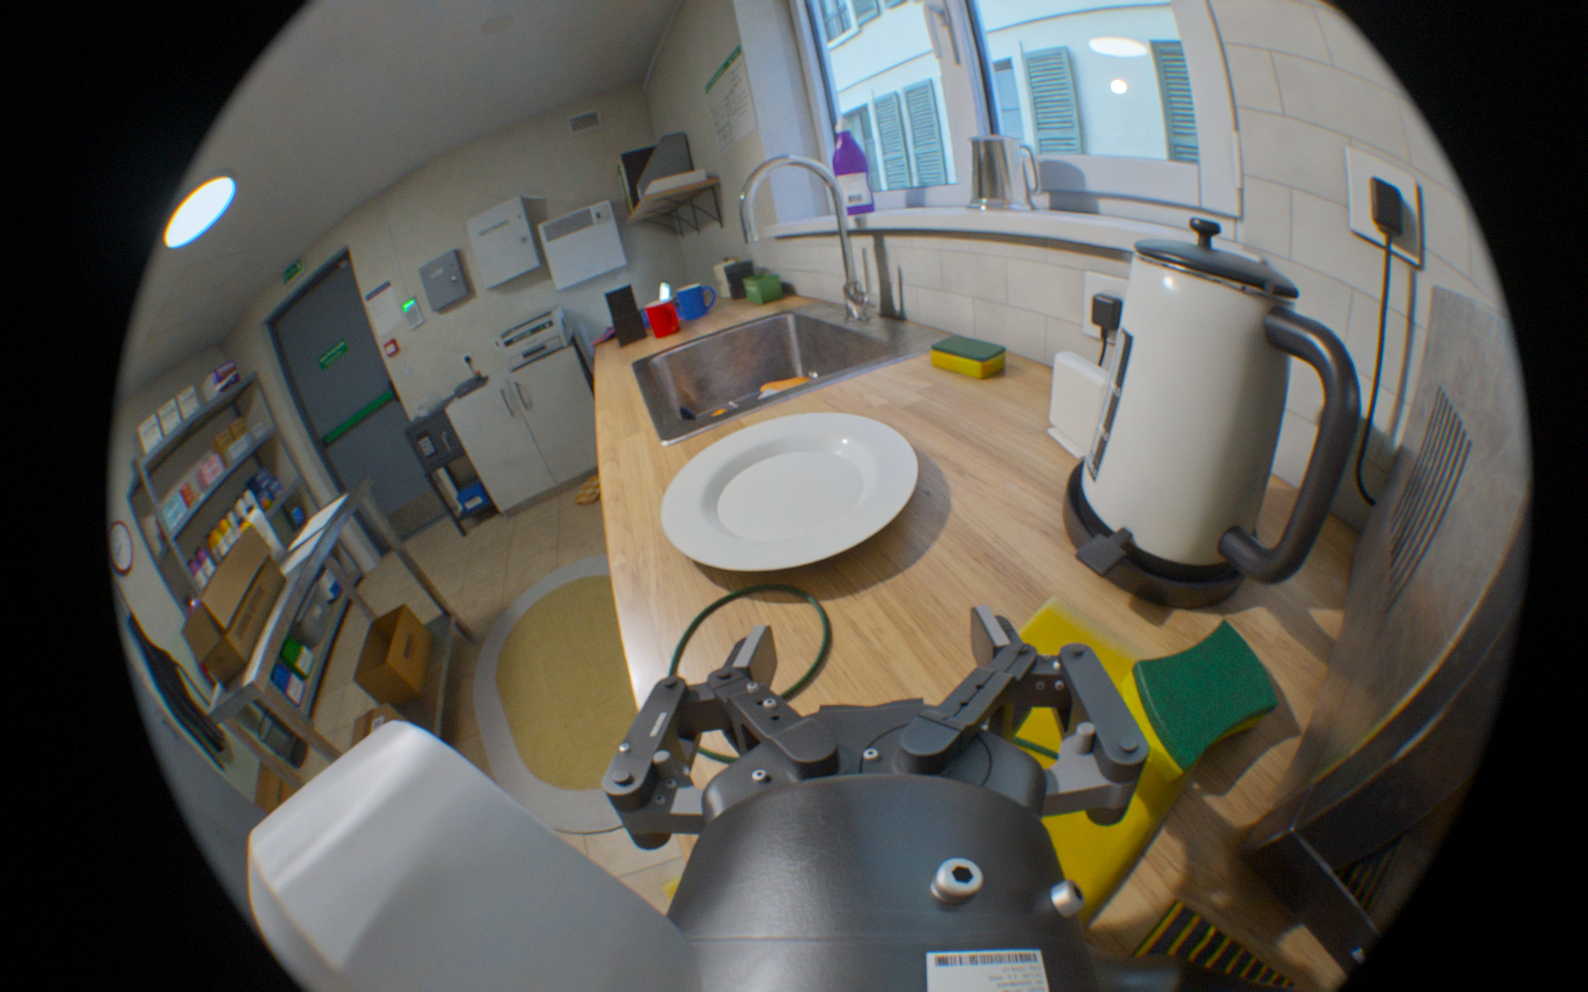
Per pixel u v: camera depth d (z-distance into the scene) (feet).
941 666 0.829
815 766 0.289
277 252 2.492
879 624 0.942
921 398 1.782
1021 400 1.649
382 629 3.769
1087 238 1.284
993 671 0.379
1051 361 1.859
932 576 1.025
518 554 6.562
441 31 1.368
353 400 5.974
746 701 0.387
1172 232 1.020
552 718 3.919
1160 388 0.671
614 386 2.740
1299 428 0.856
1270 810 0.324
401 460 7.242
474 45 2.028
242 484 3.492
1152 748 0.538
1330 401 0.341
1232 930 0.215
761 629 0.584
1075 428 1.285
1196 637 0.706
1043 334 1.831
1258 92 0.398
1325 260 0.535
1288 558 0.474
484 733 3.720
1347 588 0.586
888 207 3.165
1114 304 1.326
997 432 1.484
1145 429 0.732
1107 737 0.270
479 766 3.397
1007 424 1.517
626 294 3.542
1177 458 0.682
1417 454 0.284
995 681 0.362
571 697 4.134
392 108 2.085
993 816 0.174
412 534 8.028
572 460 7.683
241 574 1.220
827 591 1.045
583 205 6.615
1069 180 1.675
